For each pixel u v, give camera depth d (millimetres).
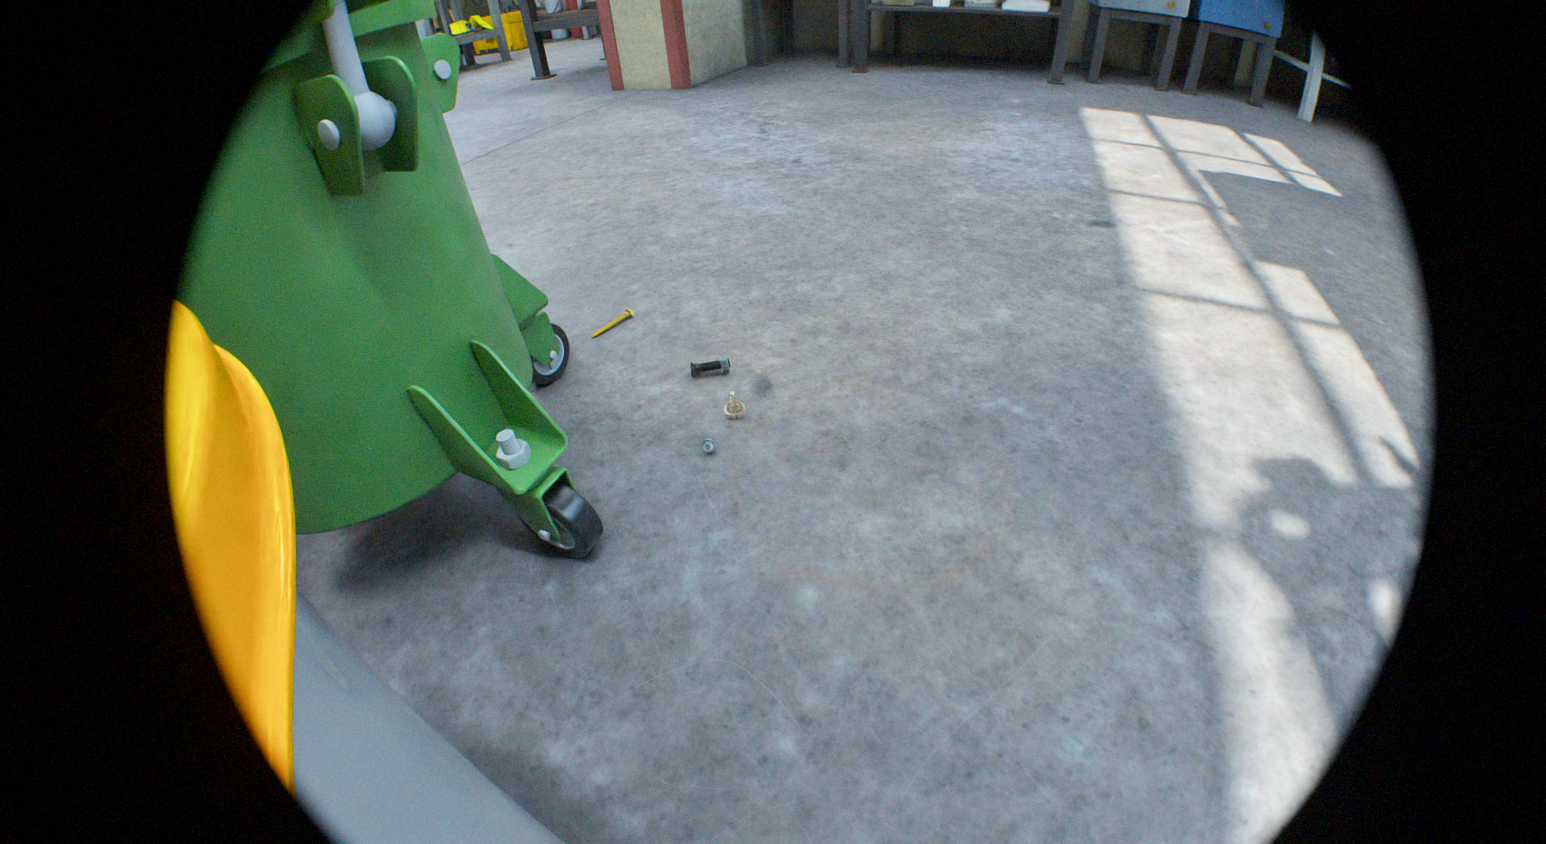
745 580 374
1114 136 1238
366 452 293
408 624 350
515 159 1257
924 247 768
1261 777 254
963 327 606
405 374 295
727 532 405
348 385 272
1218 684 299
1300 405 486
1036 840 249
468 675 324
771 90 1740
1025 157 1094
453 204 313
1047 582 362
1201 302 636
